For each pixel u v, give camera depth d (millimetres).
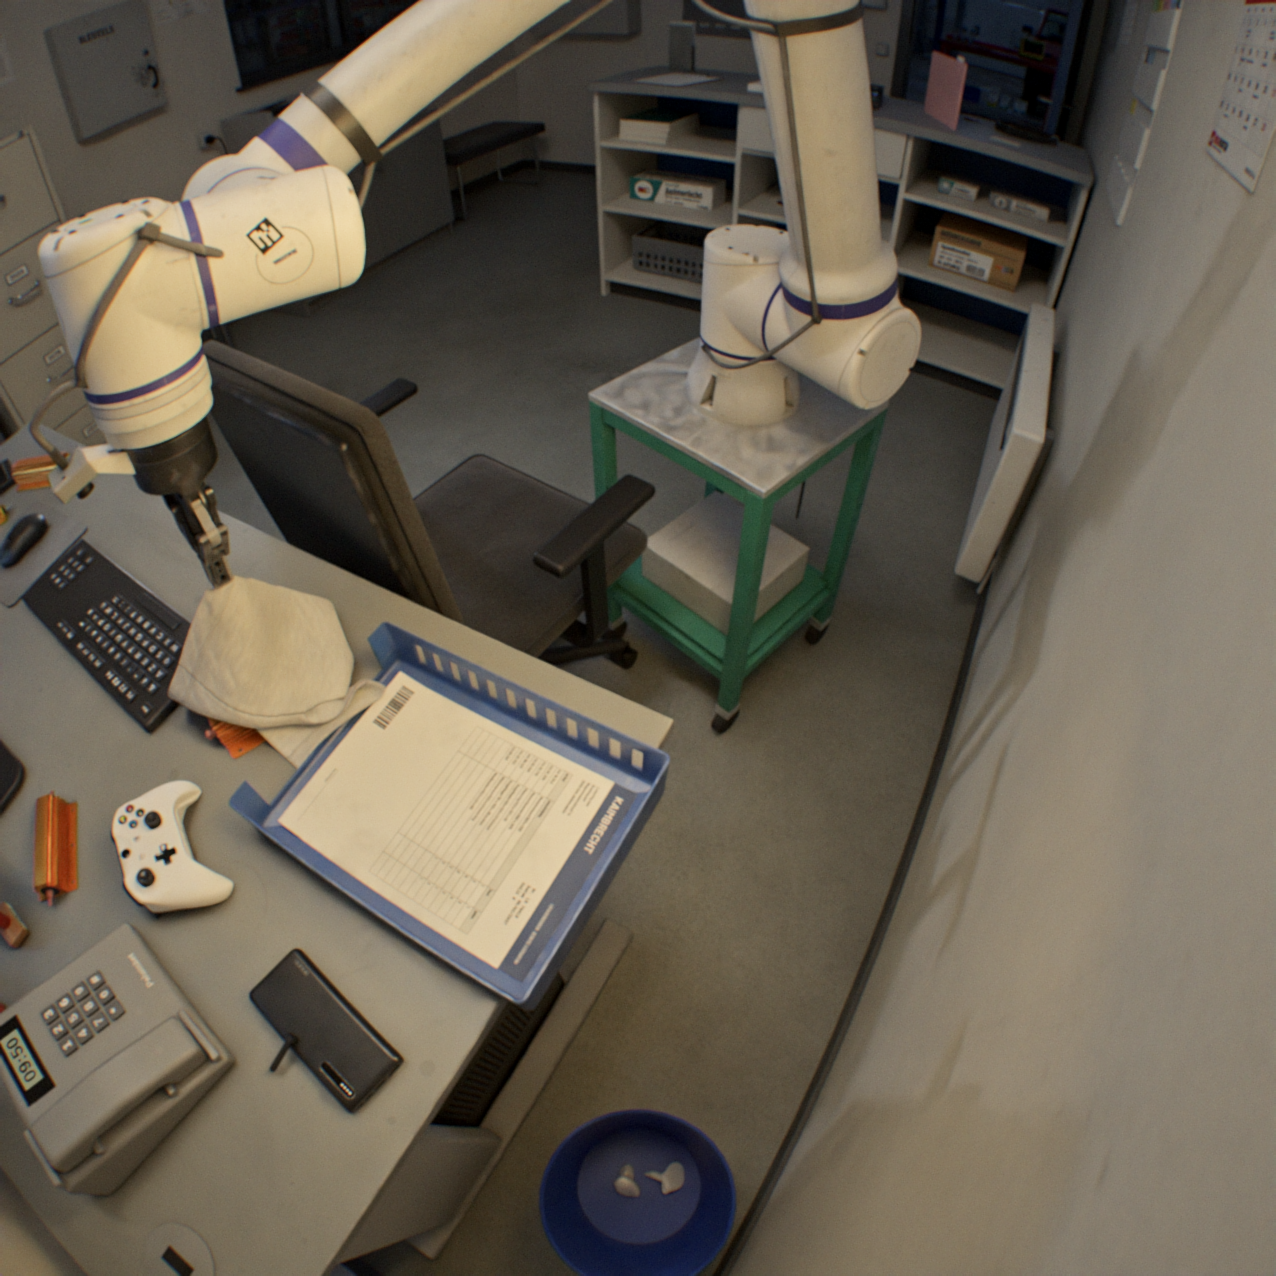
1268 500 375
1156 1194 215
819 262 782
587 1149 1021
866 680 1665
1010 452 1372
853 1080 895
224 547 546
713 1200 893
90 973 519
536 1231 966
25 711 744
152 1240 401
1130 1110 276
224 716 675
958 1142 461
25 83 1535
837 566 1507
